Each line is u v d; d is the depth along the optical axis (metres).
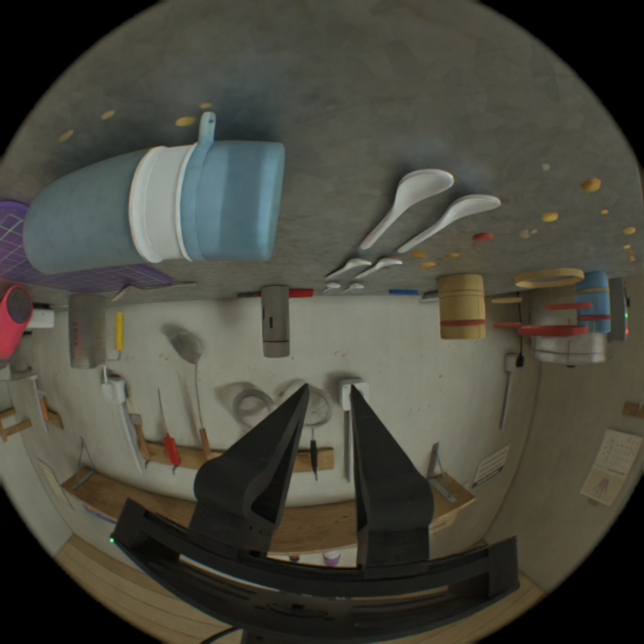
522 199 0.080
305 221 0.144
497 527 0.664
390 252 0.216
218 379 0.536
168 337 0.516
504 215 0.105
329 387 0.579
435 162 0.073
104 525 0.387
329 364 0.579
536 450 0.646
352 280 0.372
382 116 0.052
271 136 0.063
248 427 0.500
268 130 0.059
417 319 0.620
